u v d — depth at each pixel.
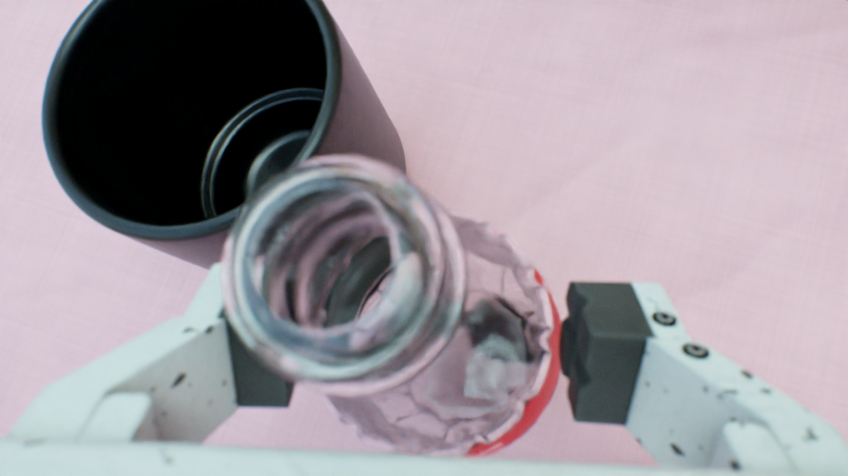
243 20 0.201
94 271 0.263
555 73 0.249
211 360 0.095
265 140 0.253
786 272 0.218
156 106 0.209
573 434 0.217
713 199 0.228
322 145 0.153
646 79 0.243
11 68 0.294
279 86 0.242
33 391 0.254
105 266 0.262
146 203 0.198
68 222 0.270
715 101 0.236
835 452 0.075
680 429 0.092
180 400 0.092
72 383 0.081
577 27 0.252
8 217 0.276
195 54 0.209
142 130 0.206
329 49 0.157
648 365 0.095
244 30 0.206
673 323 0.097
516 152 0.244
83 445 0.064
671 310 0.101
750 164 0.229
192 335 0.091
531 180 0.241
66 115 0.172
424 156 0.250
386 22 0.268
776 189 0.225
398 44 0.264
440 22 0.263
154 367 0.086
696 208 0.228
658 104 0.239
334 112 0.154
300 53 0.217
